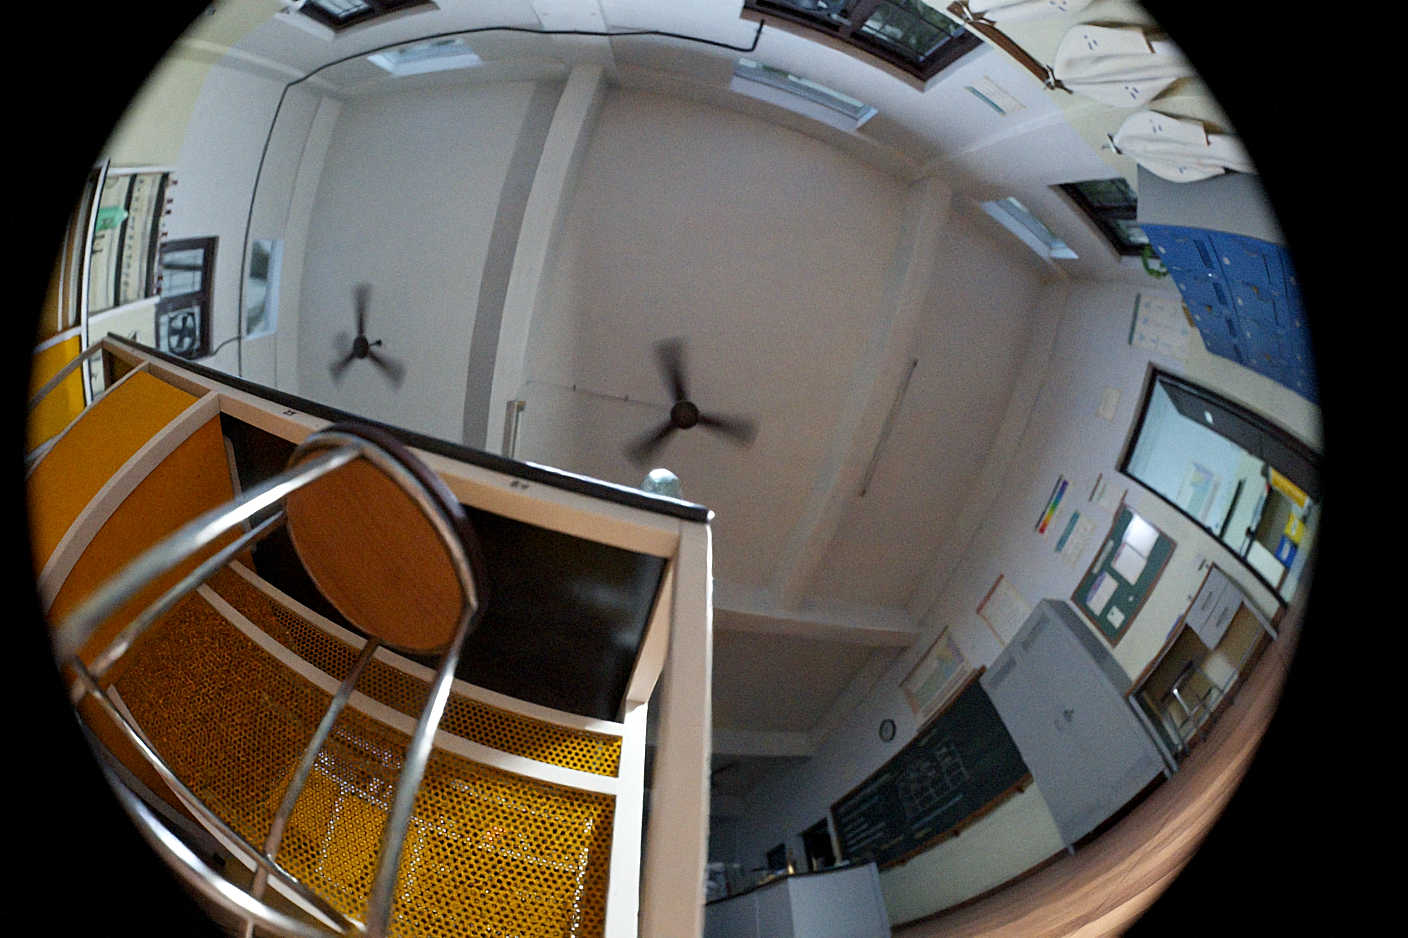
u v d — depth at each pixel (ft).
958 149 5.744
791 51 4.853
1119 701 3.539
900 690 12.683
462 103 7.540
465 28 4.585
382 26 3.553
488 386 10.914
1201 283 1.934
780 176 8.672
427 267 9.510
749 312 10.128
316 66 4.065
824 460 11.659
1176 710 2.253
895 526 12.580
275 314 8.627
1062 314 8.446
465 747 1.478
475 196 8.795
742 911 5.915
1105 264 5.705
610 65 6.500
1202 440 6.293
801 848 13.502
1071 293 7.973
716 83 6.842
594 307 10.113
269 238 7.050
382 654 1.739
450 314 10.081
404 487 1.131
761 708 16.416
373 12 3.096
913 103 4.992
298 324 9.847
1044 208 5.713
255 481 1.777
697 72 6.576
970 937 1.396
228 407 1.437
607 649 2.125
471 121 7.832
